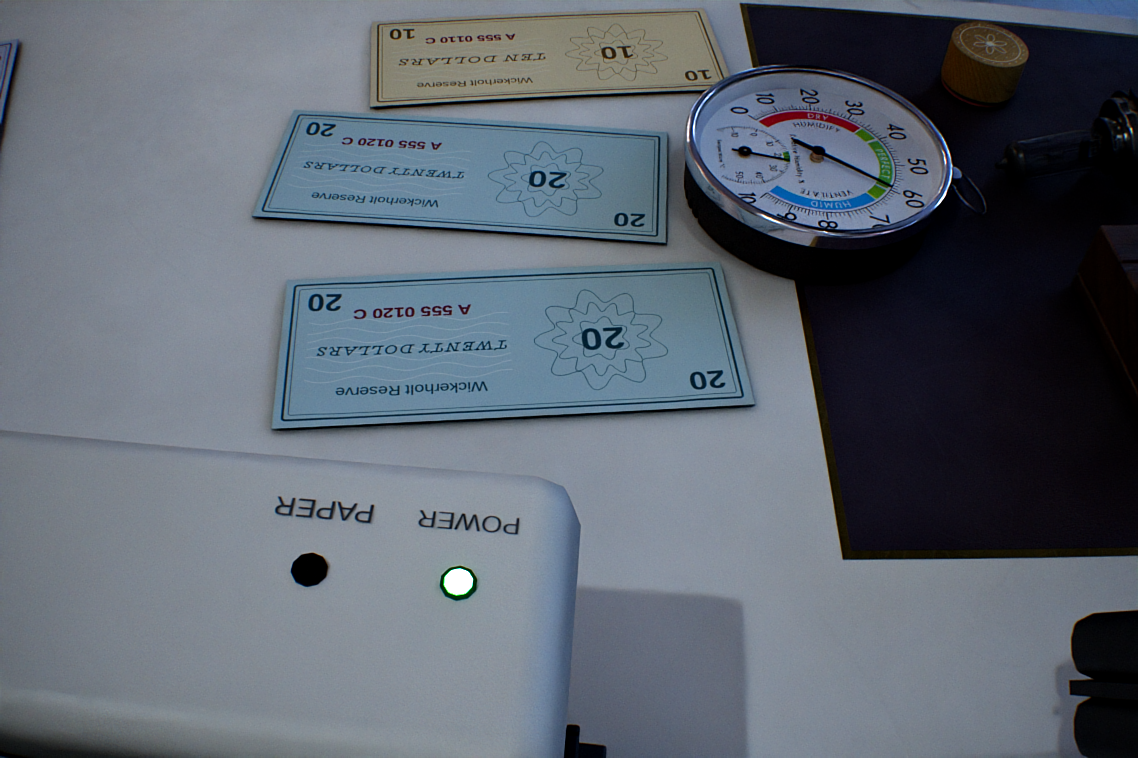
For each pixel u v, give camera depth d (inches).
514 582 6.77
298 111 17.60
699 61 18.90
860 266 15.32
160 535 6.87
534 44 19.11
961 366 14.72
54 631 6.39
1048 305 15.54
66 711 6.13
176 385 14.02
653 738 11.29
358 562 6.82
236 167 16.79
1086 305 15.37
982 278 15.83
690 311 15.10
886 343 14.93
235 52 18.78
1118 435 14.05
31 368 14.10
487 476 7.35
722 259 15.84
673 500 13.20
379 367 14.31
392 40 18.99
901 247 15.36
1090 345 15.07
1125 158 16.51
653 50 19.11
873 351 14.83
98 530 6.86
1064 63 19.66
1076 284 15.62
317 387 14.02
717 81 18.50
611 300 15.22
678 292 15.33
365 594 6.68
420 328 14.77
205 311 14.85
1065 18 20.74
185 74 18.34
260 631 6.48
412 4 19.87
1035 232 16.54
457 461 13.44
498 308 15.05
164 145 17.10
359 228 15.98
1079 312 15.48
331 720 6.16
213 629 6.47
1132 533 13.07
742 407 14.14
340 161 16.90
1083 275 15.40
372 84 18.11
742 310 15.22
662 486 13.32
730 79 16.87
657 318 15.03
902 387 14.44
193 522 6.94
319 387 14.02
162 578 6.67
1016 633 12.17
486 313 14.98
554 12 19.69
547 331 14.82
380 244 15.79
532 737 6.19
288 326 14.63
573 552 7.19
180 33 19.15
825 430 13.94
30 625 6.41
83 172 16.65
